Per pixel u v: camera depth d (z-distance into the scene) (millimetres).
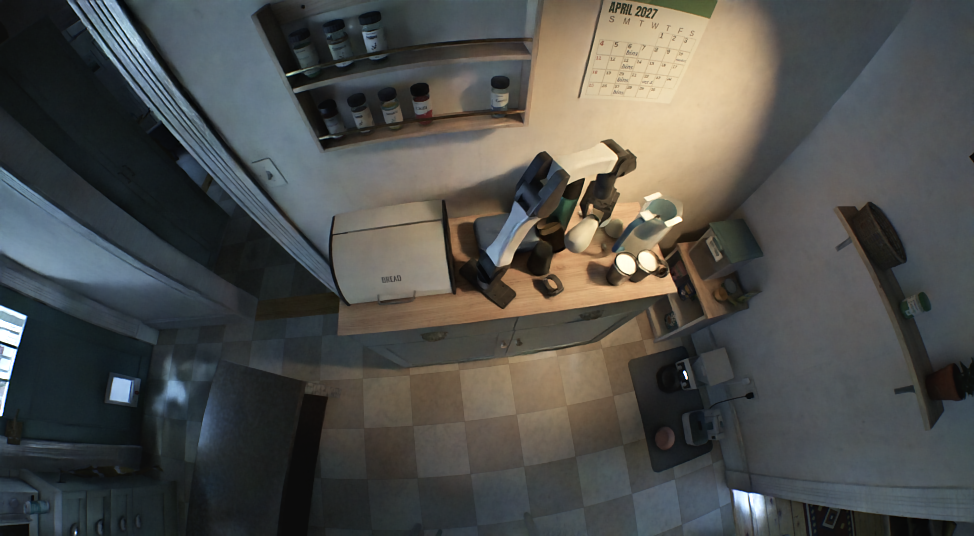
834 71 494
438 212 859
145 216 1331
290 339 1757
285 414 1150
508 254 785
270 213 893
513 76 621
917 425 360
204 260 1895
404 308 917
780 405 1002
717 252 1137
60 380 858
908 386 419
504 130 770
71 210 588
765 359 1120
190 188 1745
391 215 859
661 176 997
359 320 900
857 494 508
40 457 577
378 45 470
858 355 633
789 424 933
